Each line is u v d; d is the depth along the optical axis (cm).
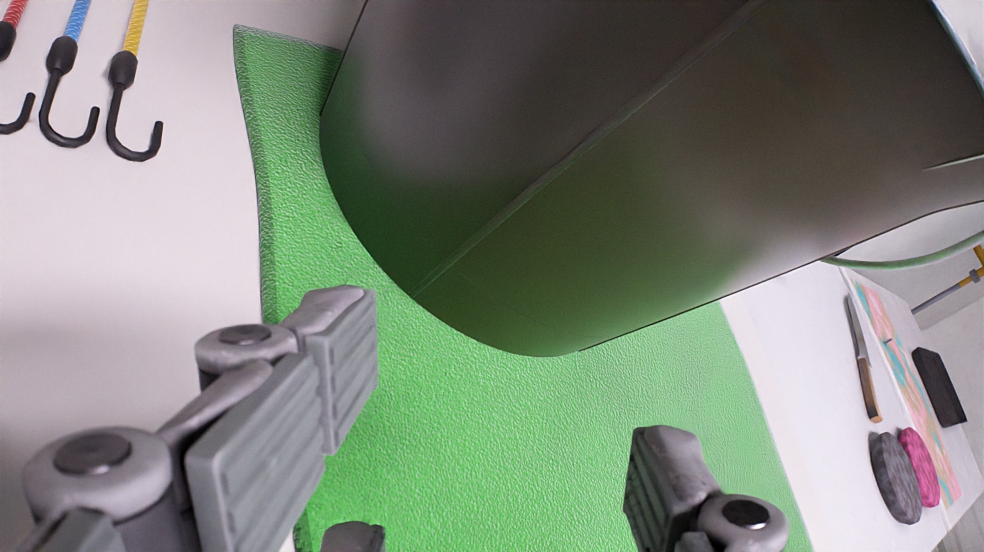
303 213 28.0
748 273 24.1
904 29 12.6
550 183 21.4
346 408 10.0
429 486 25.0
